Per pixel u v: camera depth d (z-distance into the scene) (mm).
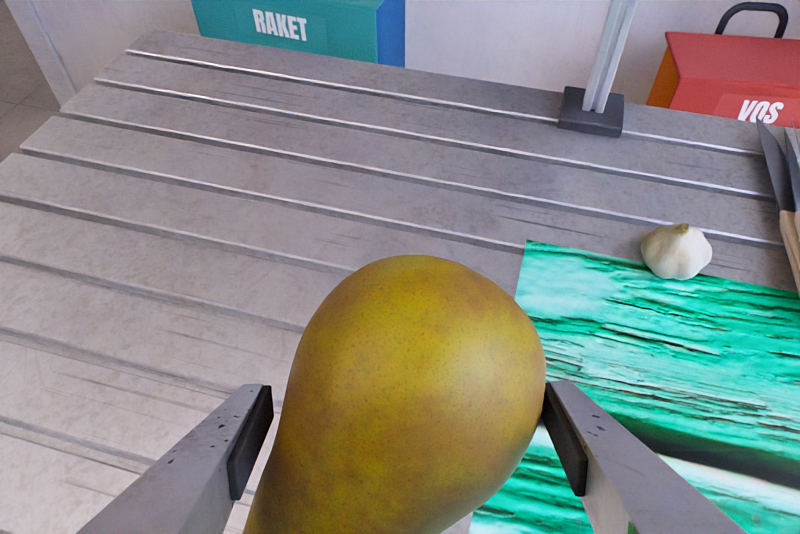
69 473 349
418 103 590
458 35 1094
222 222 482
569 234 476
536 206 497
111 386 386
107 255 459
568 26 1030
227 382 389
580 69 1084
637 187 513
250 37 899
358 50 852
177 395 382
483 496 123
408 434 112
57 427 368
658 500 97
